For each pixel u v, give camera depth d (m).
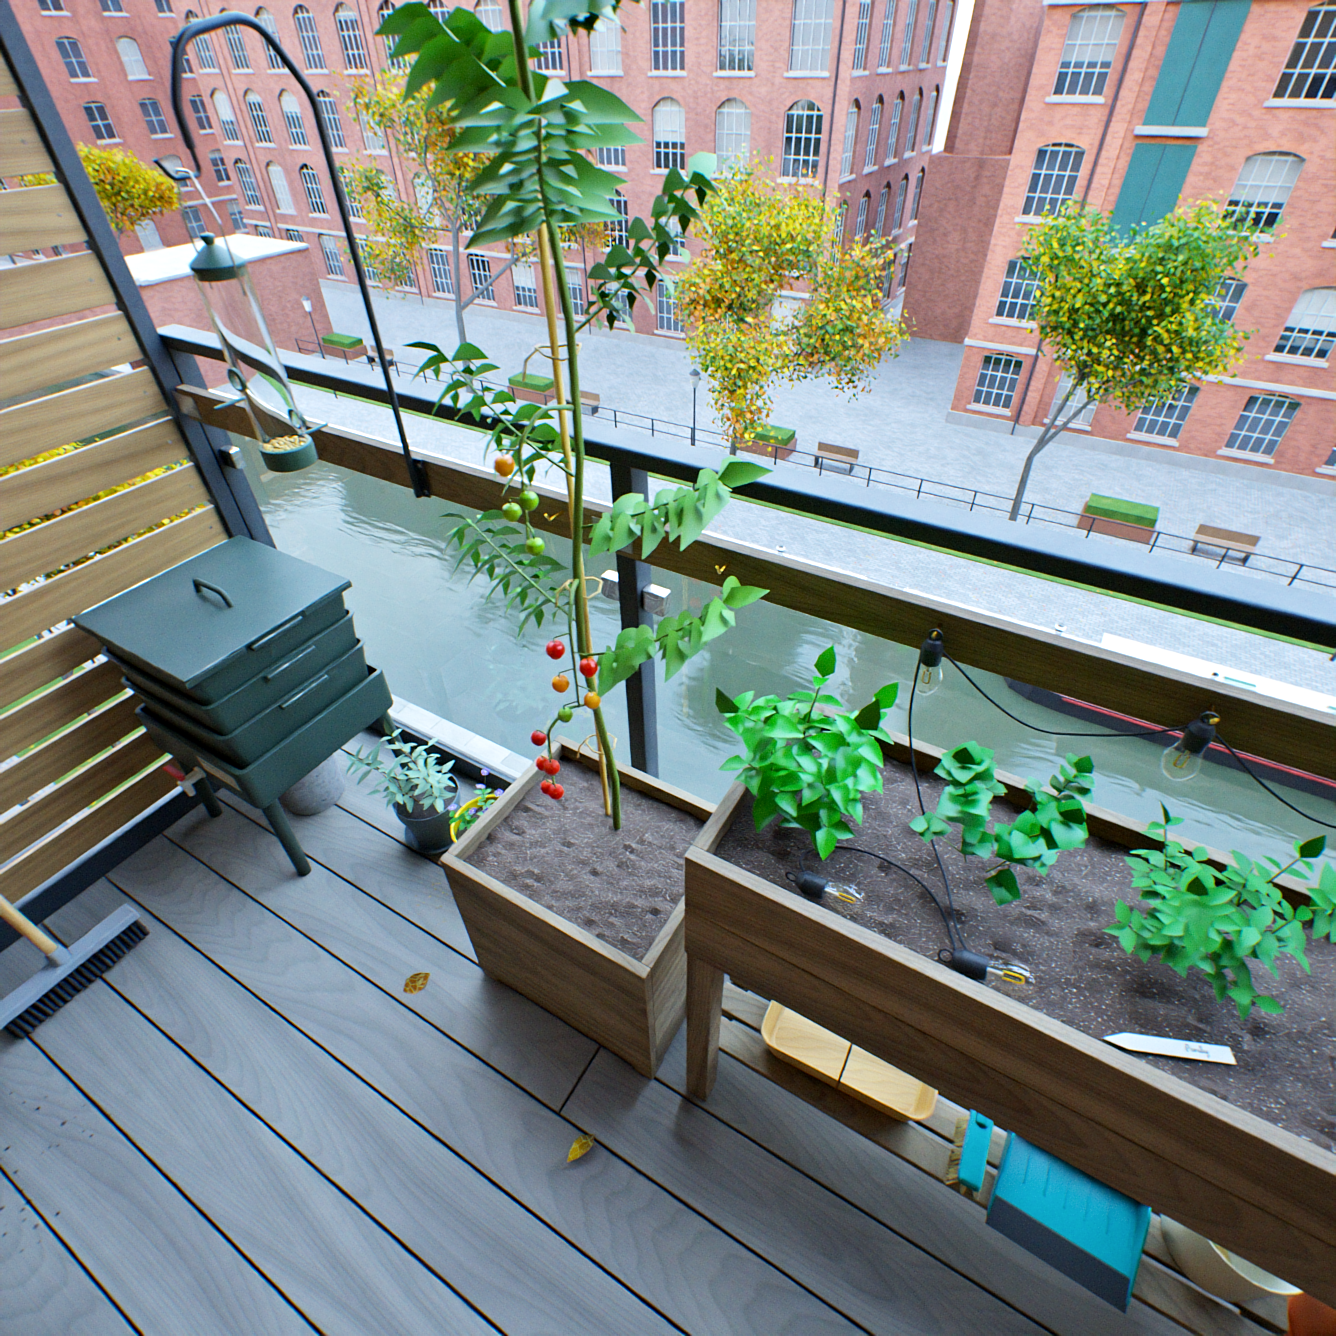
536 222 0.700
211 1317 1.167
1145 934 0.783
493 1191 1.291
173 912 1.714
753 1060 1.303
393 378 1.287
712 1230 1.245
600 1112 1.384
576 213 0.682
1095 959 0.830
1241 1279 0.974
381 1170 1.317
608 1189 1.291
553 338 0.845
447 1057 1.462
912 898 0.887
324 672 1.632
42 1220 1.275
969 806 0.796
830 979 0.892
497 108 0.557
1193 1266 1.047
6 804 1.560
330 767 1.892
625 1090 1.412
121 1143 1.354
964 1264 1.206
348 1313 1.169
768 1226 1.248
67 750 1.631
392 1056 1.465
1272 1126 0.672
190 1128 1.371
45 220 1.310
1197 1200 0.767
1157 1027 0.769
